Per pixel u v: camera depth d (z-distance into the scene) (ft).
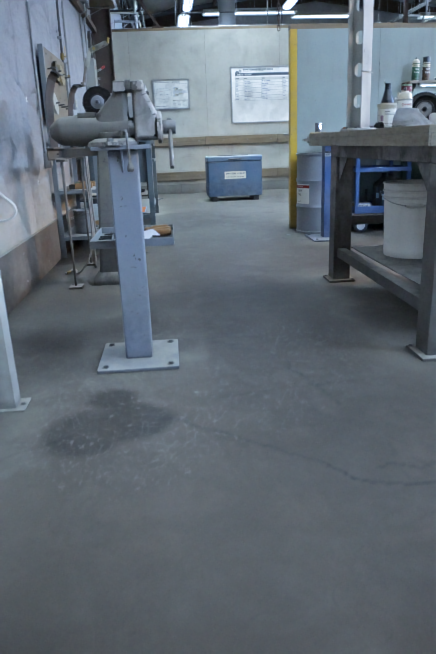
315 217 15.824
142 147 6.053
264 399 5.790
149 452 4.869
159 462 4.708
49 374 6.650
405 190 8.715
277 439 5.001
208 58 29.115
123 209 6.353
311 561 3.521
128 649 2.938
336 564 3.486
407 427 5.110
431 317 6.507
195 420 5.406
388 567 3.440
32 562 3.598
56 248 13.235
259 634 3.002
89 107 9.285
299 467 4.555
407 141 6.035
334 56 15.642
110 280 10.874
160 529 3.877
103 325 8.416
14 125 10.377
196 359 6.942
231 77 29.466
